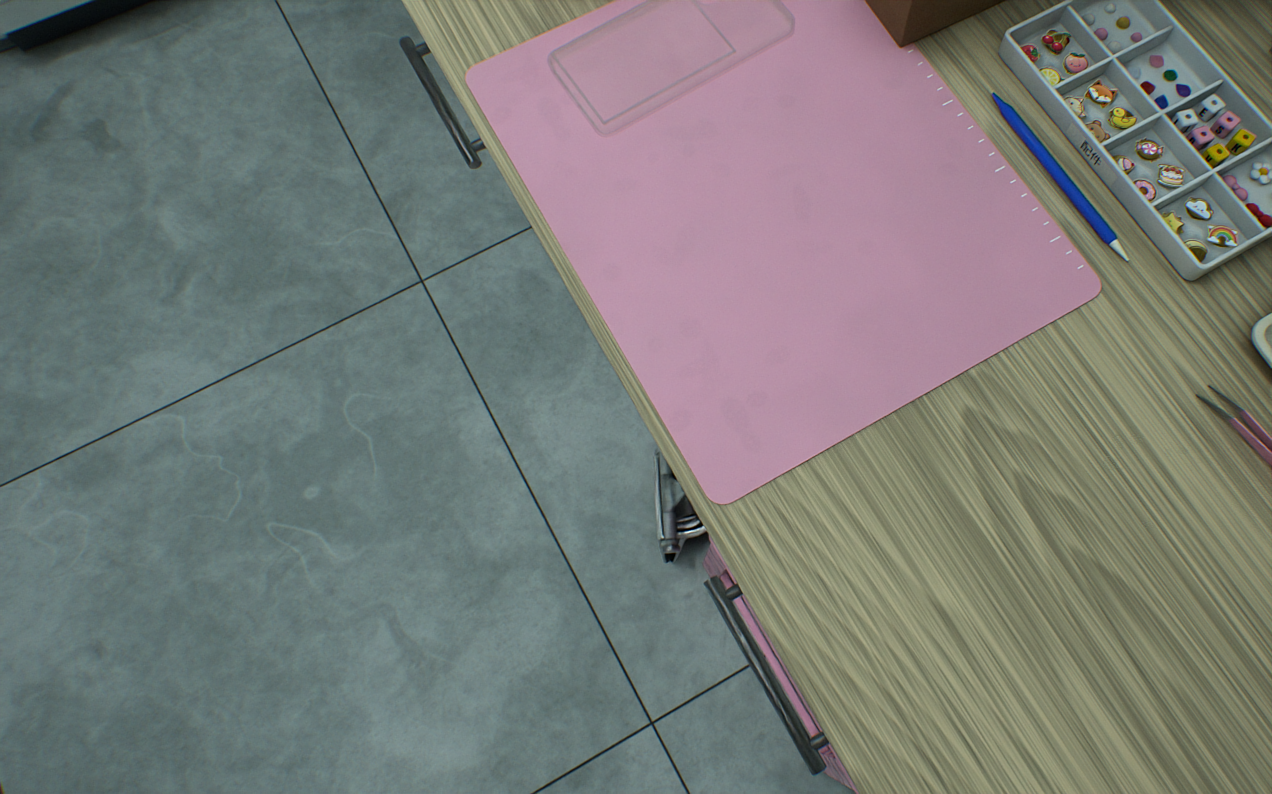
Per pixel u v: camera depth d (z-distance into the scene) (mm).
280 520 1261
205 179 1440
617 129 579
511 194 1426
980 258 548
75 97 1492
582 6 613
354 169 1444
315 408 1314
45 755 1166
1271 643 475
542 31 607
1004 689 469
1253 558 490
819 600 484
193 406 1317
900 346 530
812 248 551
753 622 1022
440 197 1426
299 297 1372
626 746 1162
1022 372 525
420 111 1478
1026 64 572
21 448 1299
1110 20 602
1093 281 542
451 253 1394
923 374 524
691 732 1167
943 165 569
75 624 1219
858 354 528
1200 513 498
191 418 1311
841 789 1144
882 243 551
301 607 1223
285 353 1343
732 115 582
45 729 1176
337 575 1236
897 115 581
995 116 582
